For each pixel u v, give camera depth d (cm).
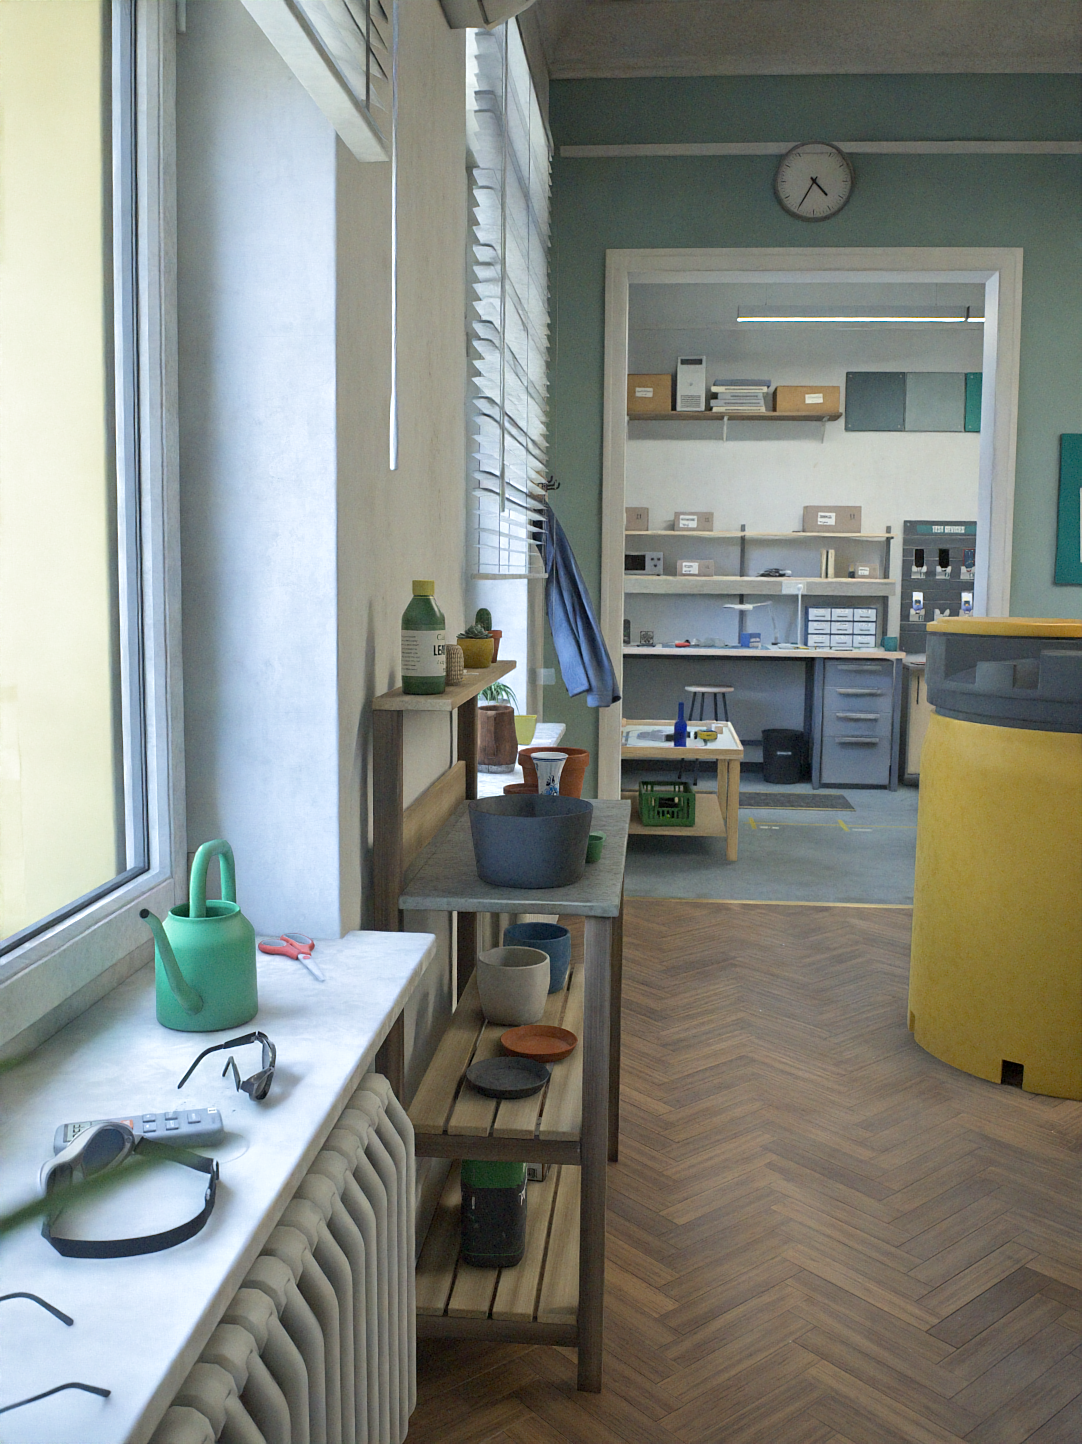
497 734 341.1
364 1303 142.4
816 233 488.0
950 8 464.2
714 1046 366.7
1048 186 477.3
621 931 287.0
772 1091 334.7
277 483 181.4
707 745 630.9
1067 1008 326.3
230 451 181.6
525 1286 216.5
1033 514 491.8
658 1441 196.5
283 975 170.2
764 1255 252.6
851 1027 382.7
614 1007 289.2
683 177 490.5
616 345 498.6
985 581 498.8
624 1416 202.6
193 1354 89.3
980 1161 293.7
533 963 262.1
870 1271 246.4
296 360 179.2
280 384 179.8
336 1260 134.6
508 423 340.6
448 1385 210.2
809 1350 220.6
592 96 490.4
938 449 837.3
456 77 274.0
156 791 176.8
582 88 490.4
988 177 479.2
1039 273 481.3
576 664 454.0
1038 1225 263.6
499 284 307.3
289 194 176.6
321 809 186.2
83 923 152.4
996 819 334.7
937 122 478.8
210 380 180.7
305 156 175.8
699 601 864.2
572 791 269.1
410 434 233.0
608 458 503.4
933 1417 201.8
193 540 183.6
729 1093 333.3
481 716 342.0
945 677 351.7
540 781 230.4
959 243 483.1
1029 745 328.5
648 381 824.2
